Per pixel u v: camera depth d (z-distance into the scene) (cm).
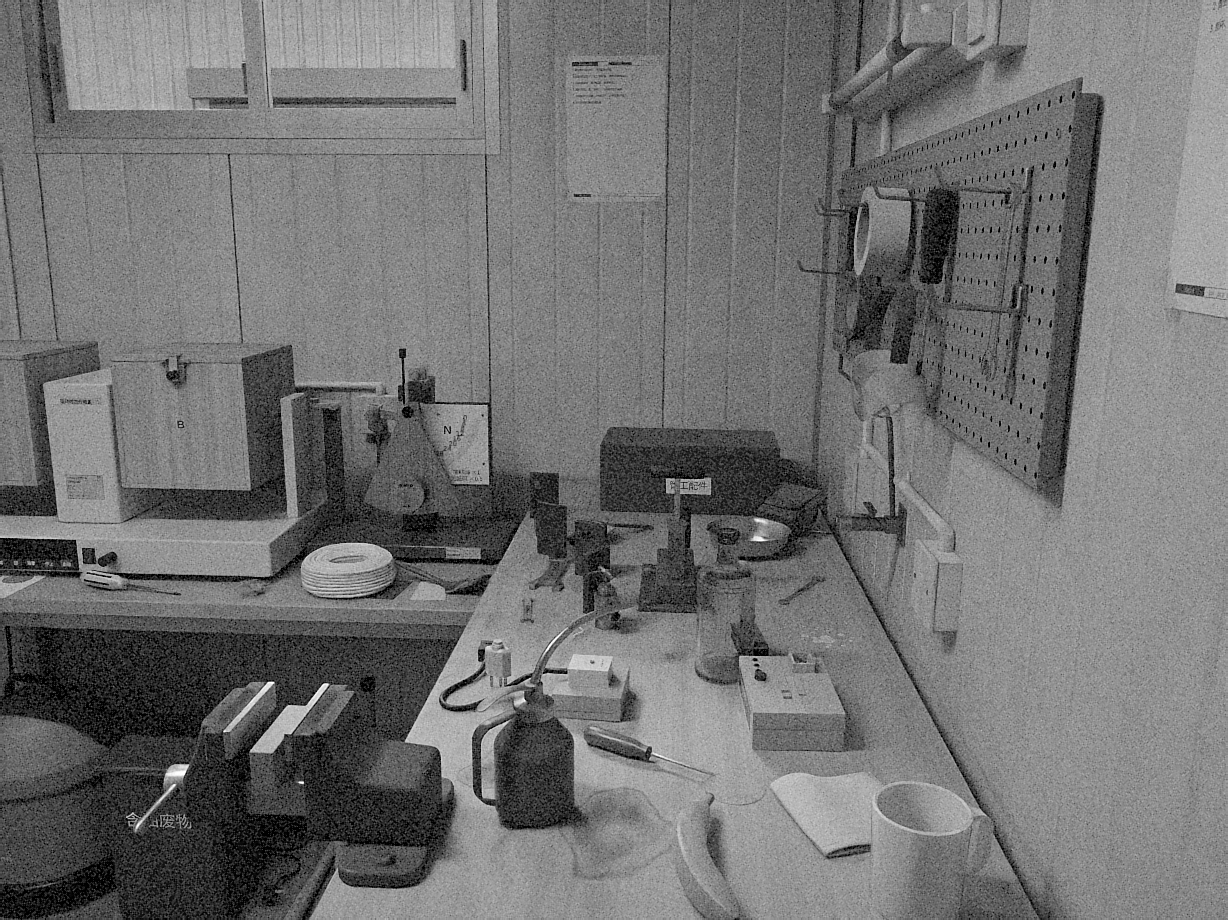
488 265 219.6
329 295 222.8
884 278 145.5
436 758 93.7
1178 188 65.9
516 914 82.1
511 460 228.4
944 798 84.3
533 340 222.3
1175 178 66.3
